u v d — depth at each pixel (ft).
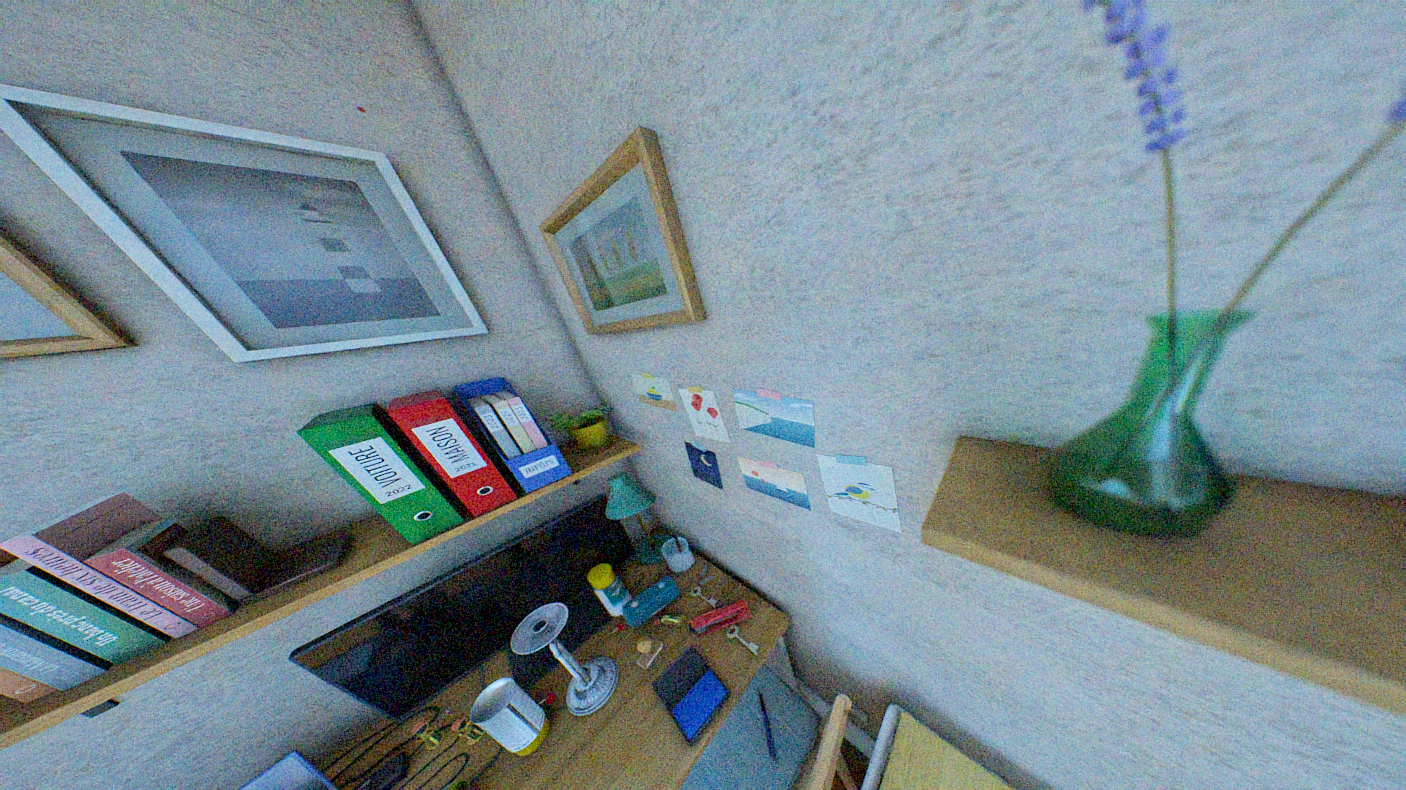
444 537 1.751
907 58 0.698
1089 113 0.584
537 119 1.639
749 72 0.910
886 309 0.978
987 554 0.578
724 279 1.342
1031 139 0.641
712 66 0.966
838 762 2.408
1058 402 0.816
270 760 1.883
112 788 1.532
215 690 1.709
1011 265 0.750
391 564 1.606
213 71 1.475
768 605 2.590
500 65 1.622
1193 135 0.530
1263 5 0.451
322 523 1.907
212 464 1.611
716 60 0.951
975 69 0.645
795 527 1.918
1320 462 0.604
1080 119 0.593
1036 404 0.848
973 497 0.719
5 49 1.181
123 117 1.299
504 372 2.489
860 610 1.894
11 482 1.285
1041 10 0.565
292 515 1.820
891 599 1.651
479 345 2.350
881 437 1.214
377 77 1.830
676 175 1.245
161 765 1.621
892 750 1.707
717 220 1.222
